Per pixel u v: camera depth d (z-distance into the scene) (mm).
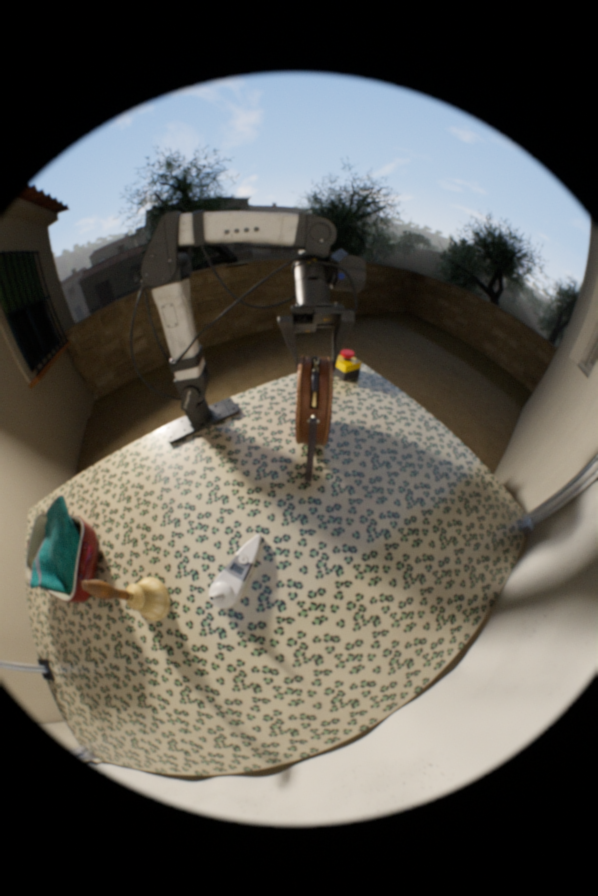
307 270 269
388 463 436
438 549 313
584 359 433
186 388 399
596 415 181
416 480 407
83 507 354
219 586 265
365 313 3690
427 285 3367
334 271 280
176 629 233
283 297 2739
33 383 810
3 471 439
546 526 234
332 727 128
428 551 313
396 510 369
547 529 226
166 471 428
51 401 1130
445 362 2464
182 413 1771
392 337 2862
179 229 171
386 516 363
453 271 4913
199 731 105
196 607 263
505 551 280
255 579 300
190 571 301
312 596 283
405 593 273
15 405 614
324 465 436
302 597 282
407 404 560
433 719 76
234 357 2380
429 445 466
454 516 349
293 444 471
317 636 241
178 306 279
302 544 338
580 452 239
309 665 210
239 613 263
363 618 255
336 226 5234
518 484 656
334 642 233
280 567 313
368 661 207
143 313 1846
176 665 190
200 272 1900
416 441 474
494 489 376
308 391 339
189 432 486
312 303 274
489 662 114
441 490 389
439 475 412
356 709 149
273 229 208
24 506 574
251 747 95
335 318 290
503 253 2605
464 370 2378
